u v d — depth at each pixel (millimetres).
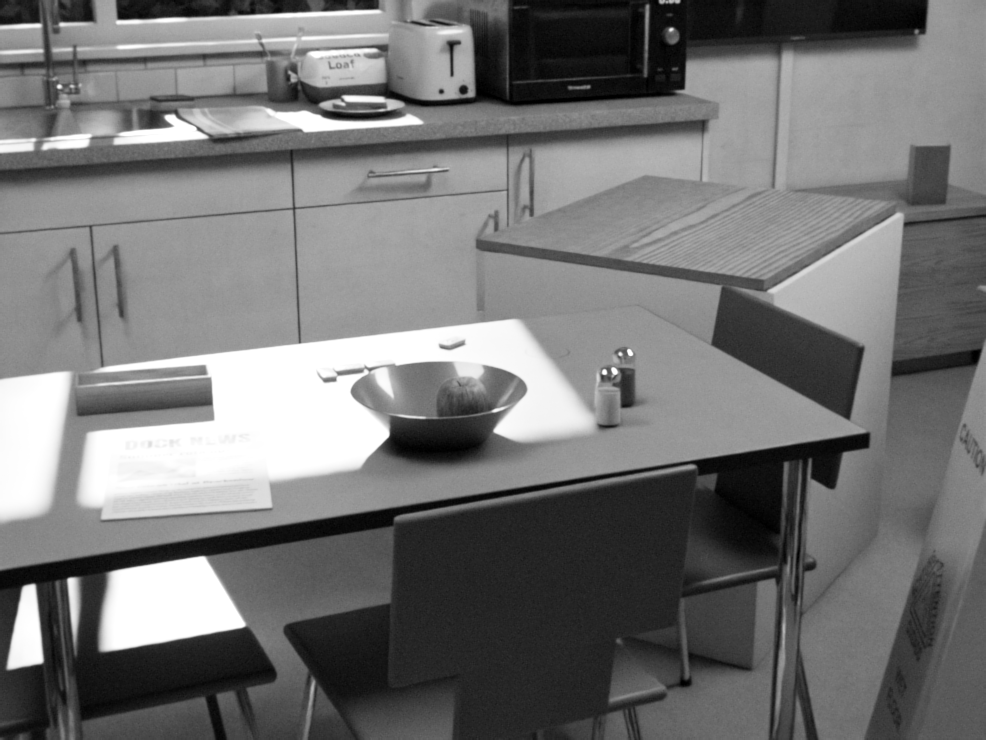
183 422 2298
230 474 2095
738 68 4707
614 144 3972
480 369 2322
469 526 1841
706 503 2718
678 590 2026
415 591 1850
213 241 3654
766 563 2488
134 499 2014
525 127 3824
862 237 3248
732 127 4757
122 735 2864
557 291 3081
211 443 2205
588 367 2538
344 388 2442
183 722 2906
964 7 4947
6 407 2363
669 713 2931
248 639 2253
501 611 1919
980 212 4684
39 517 1971
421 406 2307
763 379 2477
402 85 4040
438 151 3800
